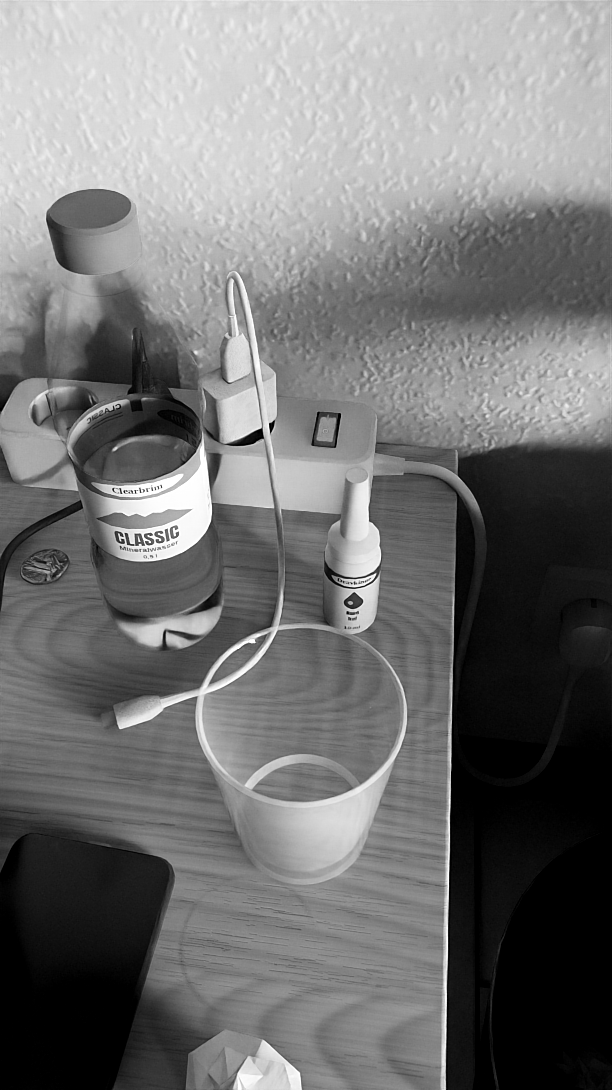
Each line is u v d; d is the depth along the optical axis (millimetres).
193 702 443
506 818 888
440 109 432
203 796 410
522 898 548
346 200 471
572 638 657
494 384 546
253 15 413
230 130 452
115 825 401
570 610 667
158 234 500
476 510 543
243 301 426
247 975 360
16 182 488
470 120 434
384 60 420
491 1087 505
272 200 477
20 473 536
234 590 489
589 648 661
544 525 629
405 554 506
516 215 466
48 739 430
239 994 356
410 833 398
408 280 501
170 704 439
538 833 878
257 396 497
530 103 426
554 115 428
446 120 436
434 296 507
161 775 417
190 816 404
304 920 374
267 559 504
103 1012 343
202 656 461
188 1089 320
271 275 510
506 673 765
